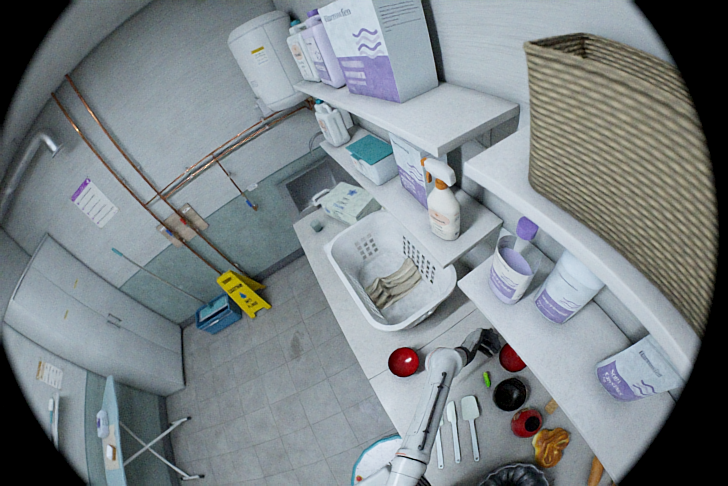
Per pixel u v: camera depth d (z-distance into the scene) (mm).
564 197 207
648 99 71
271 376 1899
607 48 148
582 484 301
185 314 2452
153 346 1901
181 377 2004
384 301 1058
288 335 2125
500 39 319
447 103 453
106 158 1211
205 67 1244
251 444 1507
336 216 1487
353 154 895
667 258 102
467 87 484
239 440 1546
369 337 997
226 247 2204
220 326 2329
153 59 1026
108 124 1094
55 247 1180
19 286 682
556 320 411
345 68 592
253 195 2022
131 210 1537
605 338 343
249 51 1003
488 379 714
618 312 338
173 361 2046
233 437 1572
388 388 834
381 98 559
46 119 742
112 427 959
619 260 160
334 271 1279
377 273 1185
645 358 185
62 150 856
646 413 180
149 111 1221
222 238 2127
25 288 737
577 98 130
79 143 1018
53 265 1102
